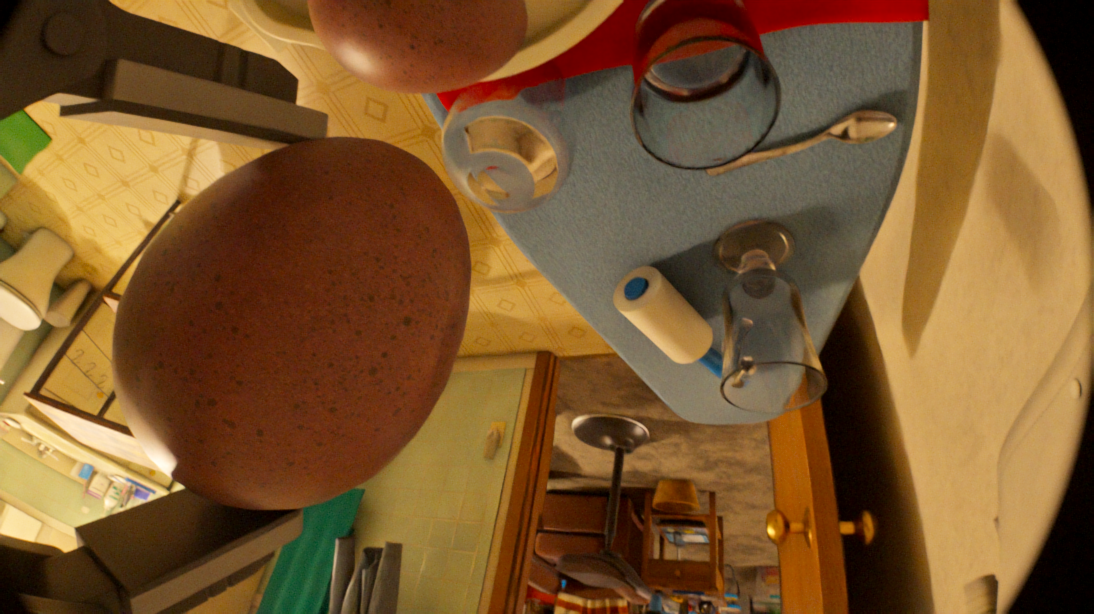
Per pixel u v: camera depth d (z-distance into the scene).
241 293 0.063
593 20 0.184
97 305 1.580
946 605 0.499
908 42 0.291
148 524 0.083
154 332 0.066
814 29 0.300
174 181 1.812
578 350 2.199
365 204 0.067
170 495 0.093
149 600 0.070
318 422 0.069
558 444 3.041
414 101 1.378
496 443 2.017
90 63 0.052
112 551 0.074
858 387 1.008
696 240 0.460
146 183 1.849
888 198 0.384
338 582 1.641
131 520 0.083
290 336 0.064
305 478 0.075
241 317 0.063
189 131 0.075
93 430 1.425
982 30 0.309
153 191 1.880
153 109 0.060
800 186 0.394
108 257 2.343
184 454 0.069
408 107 1.396
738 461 2.785
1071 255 0.248
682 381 0.651
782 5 0.293
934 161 0.465
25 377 2.378
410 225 0.070
